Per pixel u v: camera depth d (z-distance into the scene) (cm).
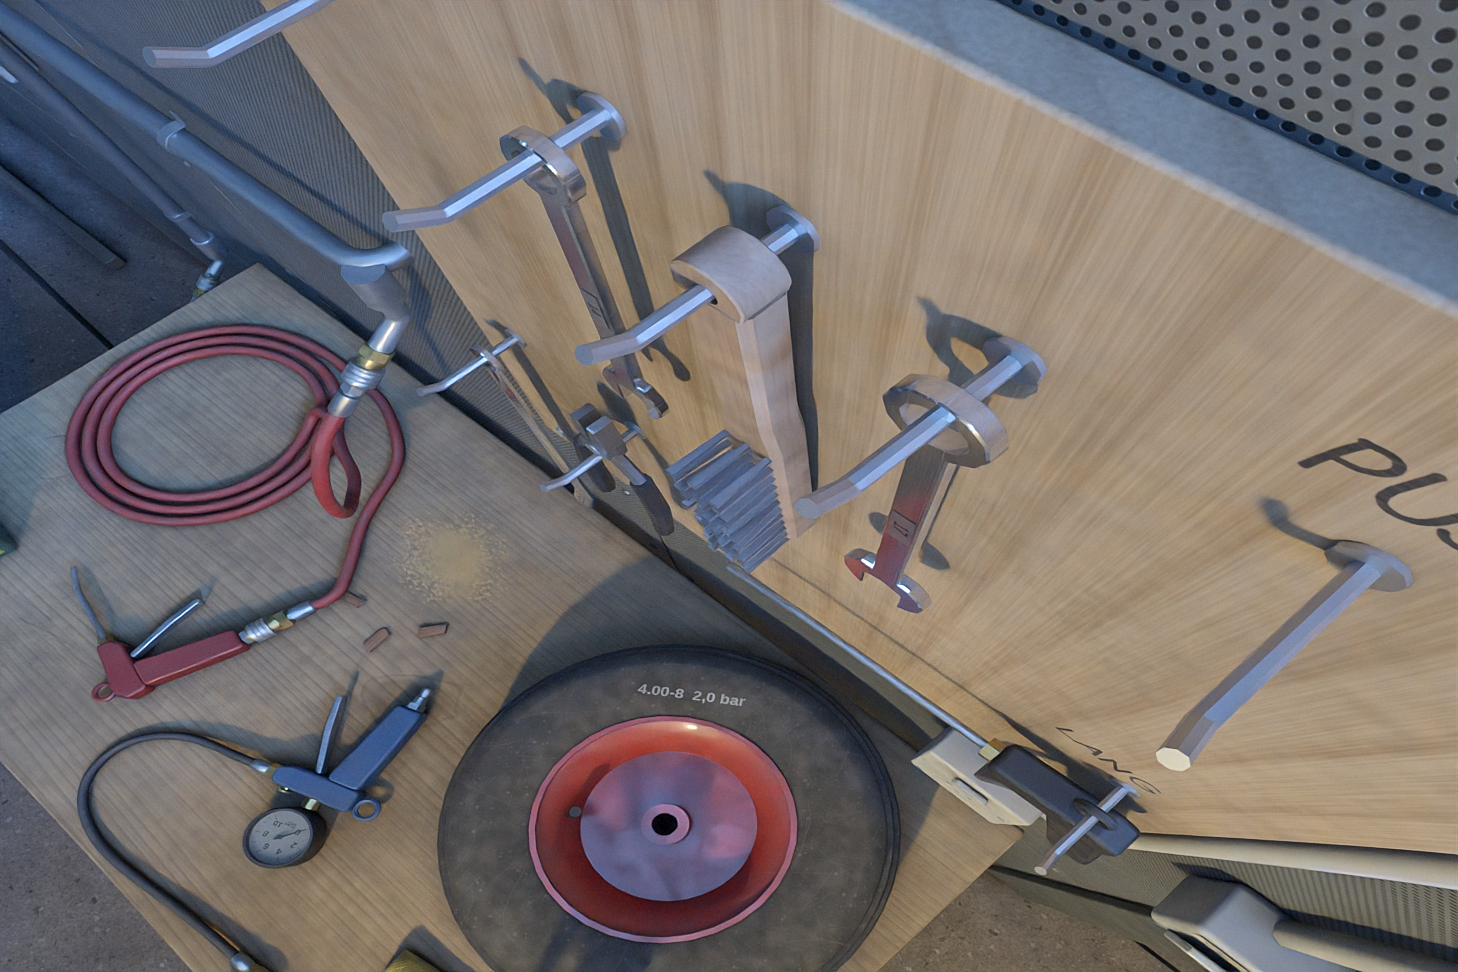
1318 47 14.8
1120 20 16.6
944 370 26.4
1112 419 22.9
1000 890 173.0
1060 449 25.8
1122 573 29.8
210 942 94.6
